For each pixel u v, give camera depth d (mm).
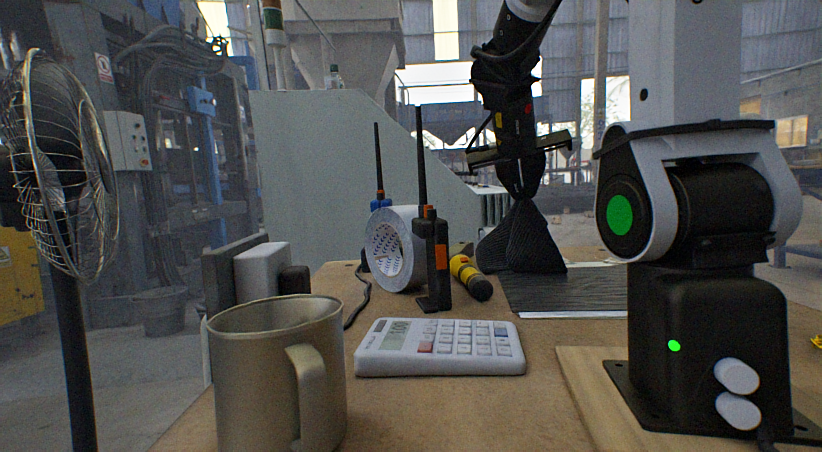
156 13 4733
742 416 269
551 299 574
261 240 506
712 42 295
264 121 1259
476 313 545
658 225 278
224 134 5144
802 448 273
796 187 297
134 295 3112
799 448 273
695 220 285
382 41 9146
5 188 863
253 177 5483
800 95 14967
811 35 18956
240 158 5444
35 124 823
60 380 2454
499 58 512
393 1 9063
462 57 18775
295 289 453
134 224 3458
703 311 273
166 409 2119
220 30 18544
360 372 391
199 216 4370
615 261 768
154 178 3653
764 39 18960
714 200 287
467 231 1323
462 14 18615
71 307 938
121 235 3368
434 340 421
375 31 8663
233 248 430
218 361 273
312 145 1272
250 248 472
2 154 863
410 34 18534
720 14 296
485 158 675
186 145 4367
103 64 3309
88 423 970
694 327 275
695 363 277
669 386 284
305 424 243
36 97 828
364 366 390
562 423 313
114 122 3258
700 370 277
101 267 1005
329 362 286
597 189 330
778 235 301
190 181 4446
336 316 289
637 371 324
